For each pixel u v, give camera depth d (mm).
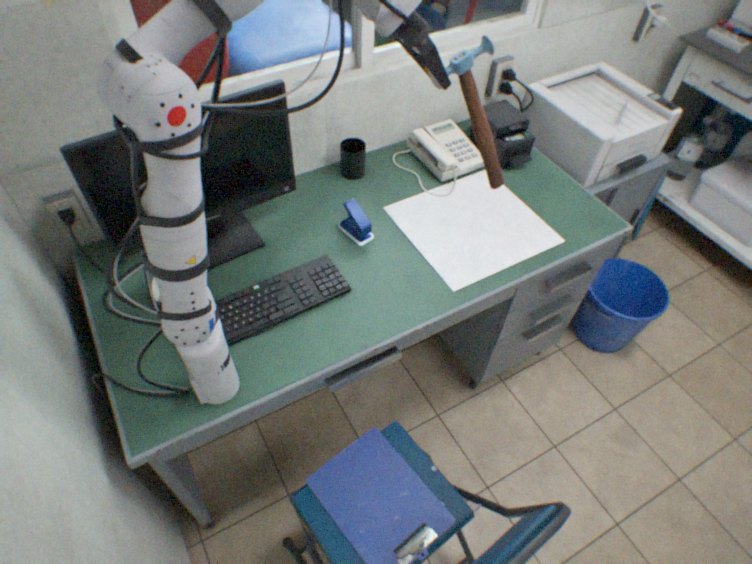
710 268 2385
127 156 1095
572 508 1704
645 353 2088
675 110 1666
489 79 1744
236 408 1120
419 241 1440
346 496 1272
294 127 1503
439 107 1733
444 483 1297
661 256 2429
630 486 1751
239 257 1399
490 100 1832
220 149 1211
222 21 616
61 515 763
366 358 1230
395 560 1182
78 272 1361
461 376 2013
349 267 1380
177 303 833
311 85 1451
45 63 1079
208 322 895
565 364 2052
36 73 1084
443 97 1710
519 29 1685
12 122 1126
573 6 1710
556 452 1824
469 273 1368
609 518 1685
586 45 1877
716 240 2248
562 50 1833
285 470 1774
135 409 1115
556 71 1896
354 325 1262
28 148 1181
